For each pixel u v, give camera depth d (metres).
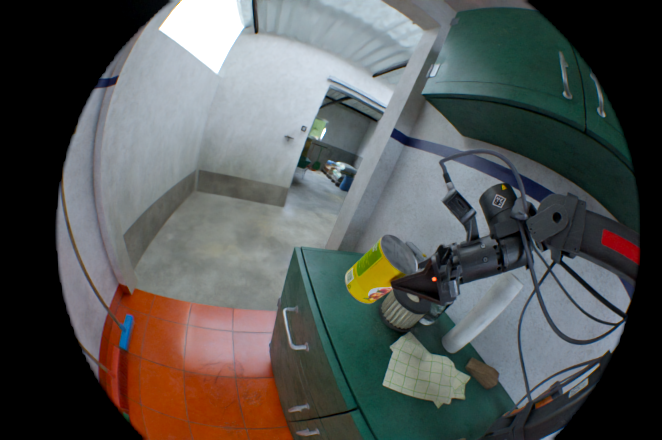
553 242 0.106
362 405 0.195
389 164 0.834
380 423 0.167
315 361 0.302
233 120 1.833
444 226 0.578
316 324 0.324
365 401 0.203
